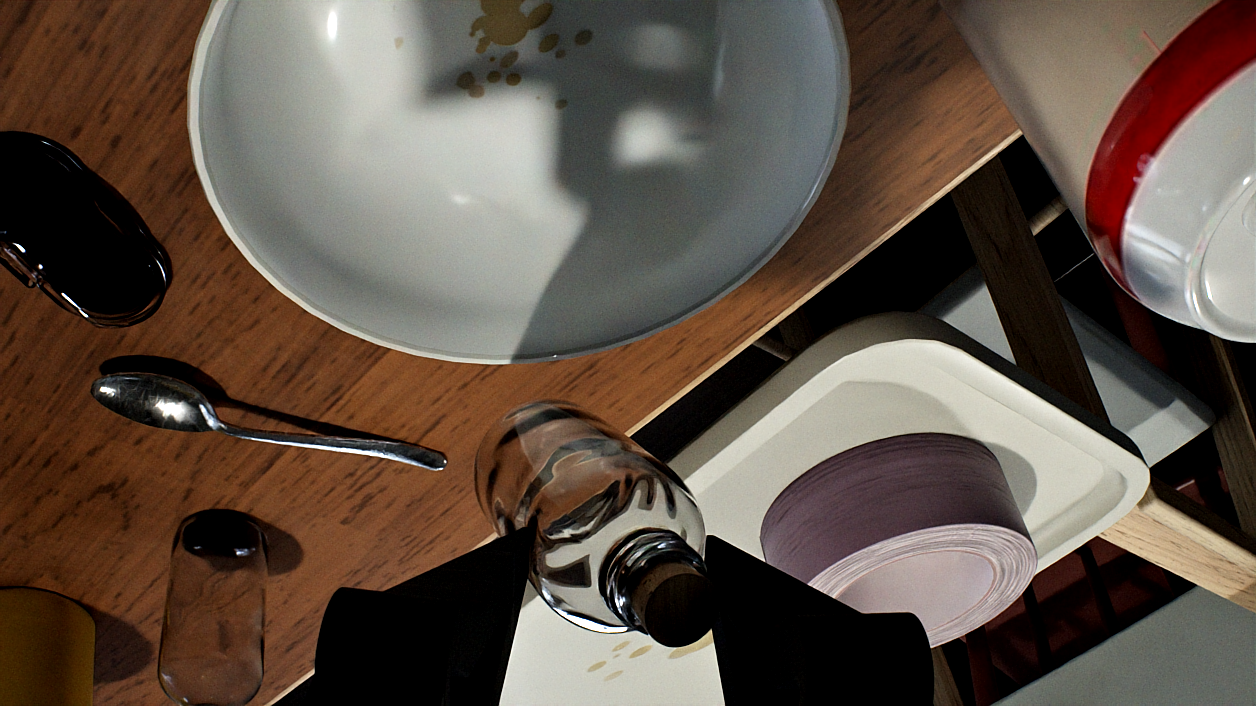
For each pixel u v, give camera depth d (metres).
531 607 0.523
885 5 0.312
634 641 0.588
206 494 0.430
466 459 0.436
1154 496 0.542
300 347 0.378
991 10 0.235
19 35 0.276
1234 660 0.771
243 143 0.263
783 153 0.287
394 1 0.278
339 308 0.287
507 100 0.307
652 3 0.288
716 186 0.305
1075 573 1.218
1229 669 0.771
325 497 0.442
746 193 0.298
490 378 0.404
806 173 0.278
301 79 0.279
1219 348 0.890
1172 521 0.557
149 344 0.366
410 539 0.471
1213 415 0.855
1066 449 0.515
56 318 0.351
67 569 0.454
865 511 0.465
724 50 0.292
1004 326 0.652
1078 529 0.556
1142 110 0.187
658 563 0.214
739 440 0.450
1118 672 0.840
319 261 0.287
